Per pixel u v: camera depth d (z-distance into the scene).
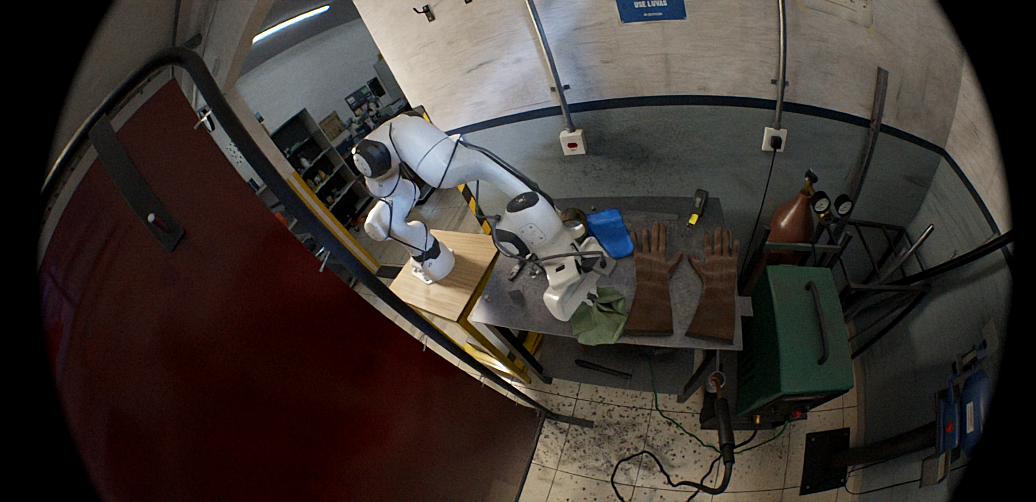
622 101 0.739
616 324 0.695
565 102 0.786
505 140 0.995
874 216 0.523
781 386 0.458
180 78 0.688
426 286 1.087
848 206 0.381
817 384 0.401
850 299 0.678
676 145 0.789
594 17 0.552
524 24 0.620
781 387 0.456
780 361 0.495
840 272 0.814
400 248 2.881
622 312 0.719
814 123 0.483
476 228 2.622
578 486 1.076
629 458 1.081
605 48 0.620
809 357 0.452
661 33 0.526
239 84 1.876
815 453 0.637
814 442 0.676
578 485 1.080
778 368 0.495
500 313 0.863
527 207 0.516
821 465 0.575
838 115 0.406
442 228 2.826
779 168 0.668
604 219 0.964
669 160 0.843
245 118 1.282
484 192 1.260
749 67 0.484
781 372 0.477
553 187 1.118
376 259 2.931
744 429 0.855
